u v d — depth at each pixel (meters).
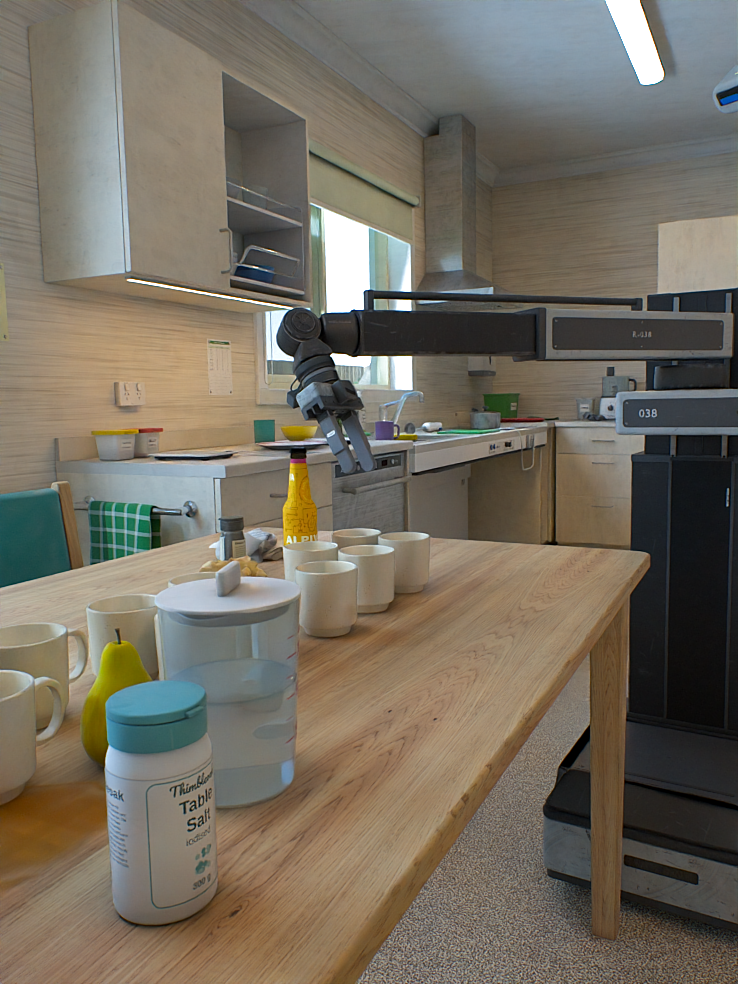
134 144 2.147
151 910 0.453
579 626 1.037
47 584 1.350
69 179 2.212
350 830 0.555
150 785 0.445
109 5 2.085
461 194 4.635
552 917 1.627
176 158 2.298
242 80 2.600
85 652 0.810
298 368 1.321
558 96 4.360
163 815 0.449
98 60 2.121
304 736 0.713
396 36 3.602
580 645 0.961
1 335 2.179
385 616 1.105
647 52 3.693
